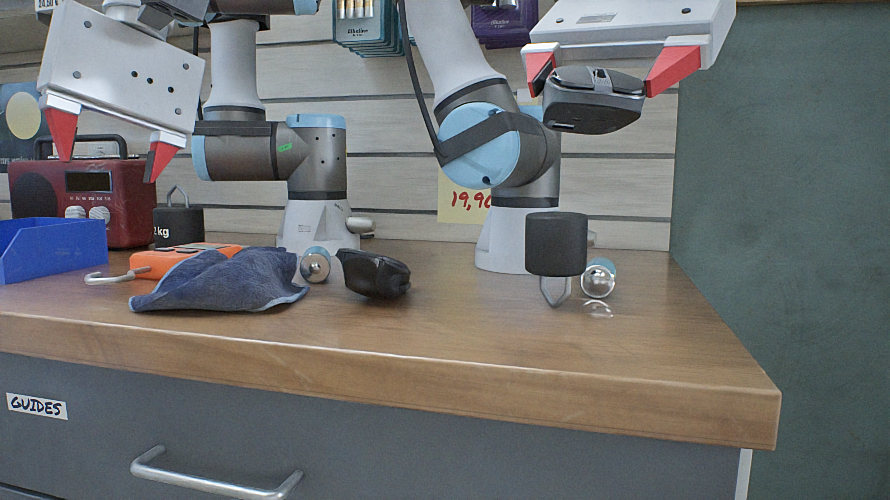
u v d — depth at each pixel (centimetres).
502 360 38.6
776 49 83.5
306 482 45.8
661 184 88.0
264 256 53.6
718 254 90.0
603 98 33.0
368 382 40.4
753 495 94.0
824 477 90.4
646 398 35.3
